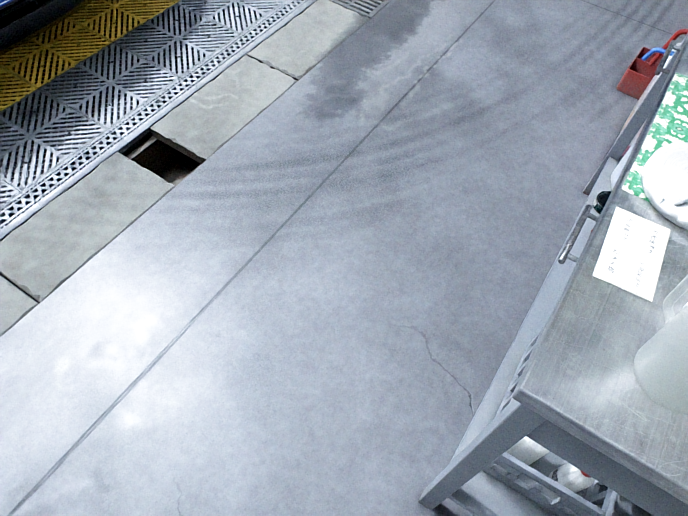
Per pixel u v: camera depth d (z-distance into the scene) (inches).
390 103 88.34
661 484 24.72
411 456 56.78
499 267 71.23
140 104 84.38
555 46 100.43
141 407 57.84
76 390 58.42
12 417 56.39
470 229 74.54
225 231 71.65
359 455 56.49
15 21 75.23
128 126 81.50
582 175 81.86
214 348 62.19
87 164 76.94
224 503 53.08
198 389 59.35
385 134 84.13
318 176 78.25
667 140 36.74
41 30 80.57
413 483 55.27
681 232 32.21
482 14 104.89
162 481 53.84
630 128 68.70
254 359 61.75
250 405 58.72
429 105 88.69
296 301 66.37
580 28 104.36
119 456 54.90
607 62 98.65
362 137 83.42
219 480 54.23
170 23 96.74
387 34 99.13
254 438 56.78
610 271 30.14
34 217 70.94
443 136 84.72
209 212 73.26
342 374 61.42
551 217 76.72
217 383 59.87
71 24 94.71
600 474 29.34
